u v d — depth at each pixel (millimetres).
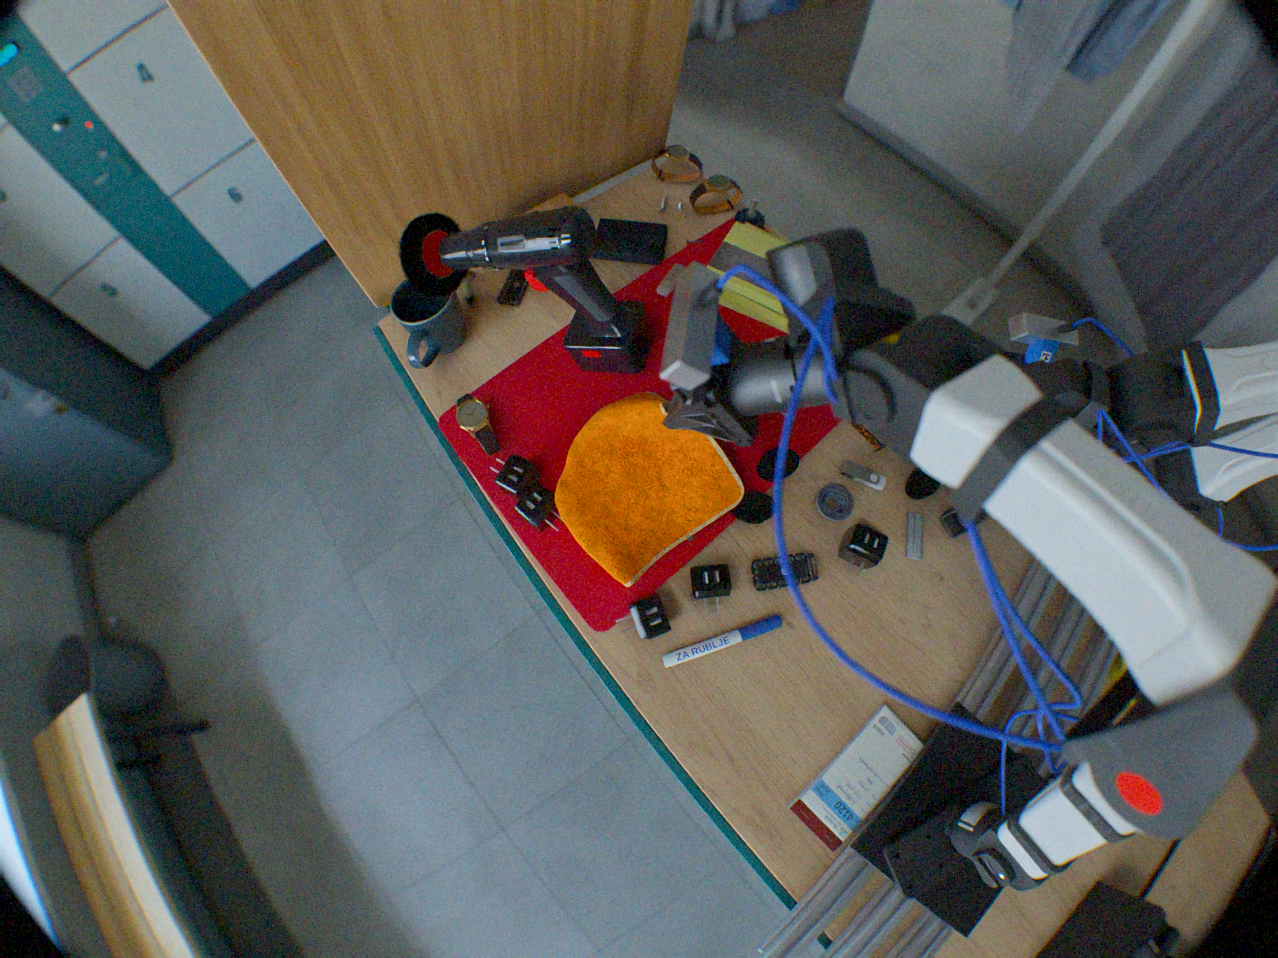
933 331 259
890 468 599
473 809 1205
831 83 2438
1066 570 191
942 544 559
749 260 636
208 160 1297
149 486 1589
